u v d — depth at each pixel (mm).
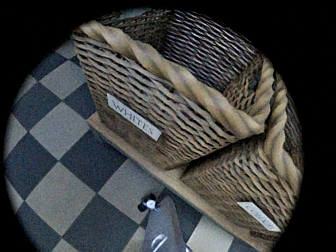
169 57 424
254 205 206
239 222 356
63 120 528
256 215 225
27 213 407
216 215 397
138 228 479
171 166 352
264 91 147
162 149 282
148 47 119
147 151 364
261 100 138
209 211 396
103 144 537
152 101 180
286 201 157
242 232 399
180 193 396
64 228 426
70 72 598
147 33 301
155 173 394
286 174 124
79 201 462
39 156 470
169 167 366
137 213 492
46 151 481
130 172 529
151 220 371
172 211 331
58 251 398
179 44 366
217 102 120
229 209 320
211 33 299
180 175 408
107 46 141
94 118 401
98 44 140
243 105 185
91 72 217
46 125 507
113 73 171
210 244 513
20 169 441
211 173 251
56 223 424
